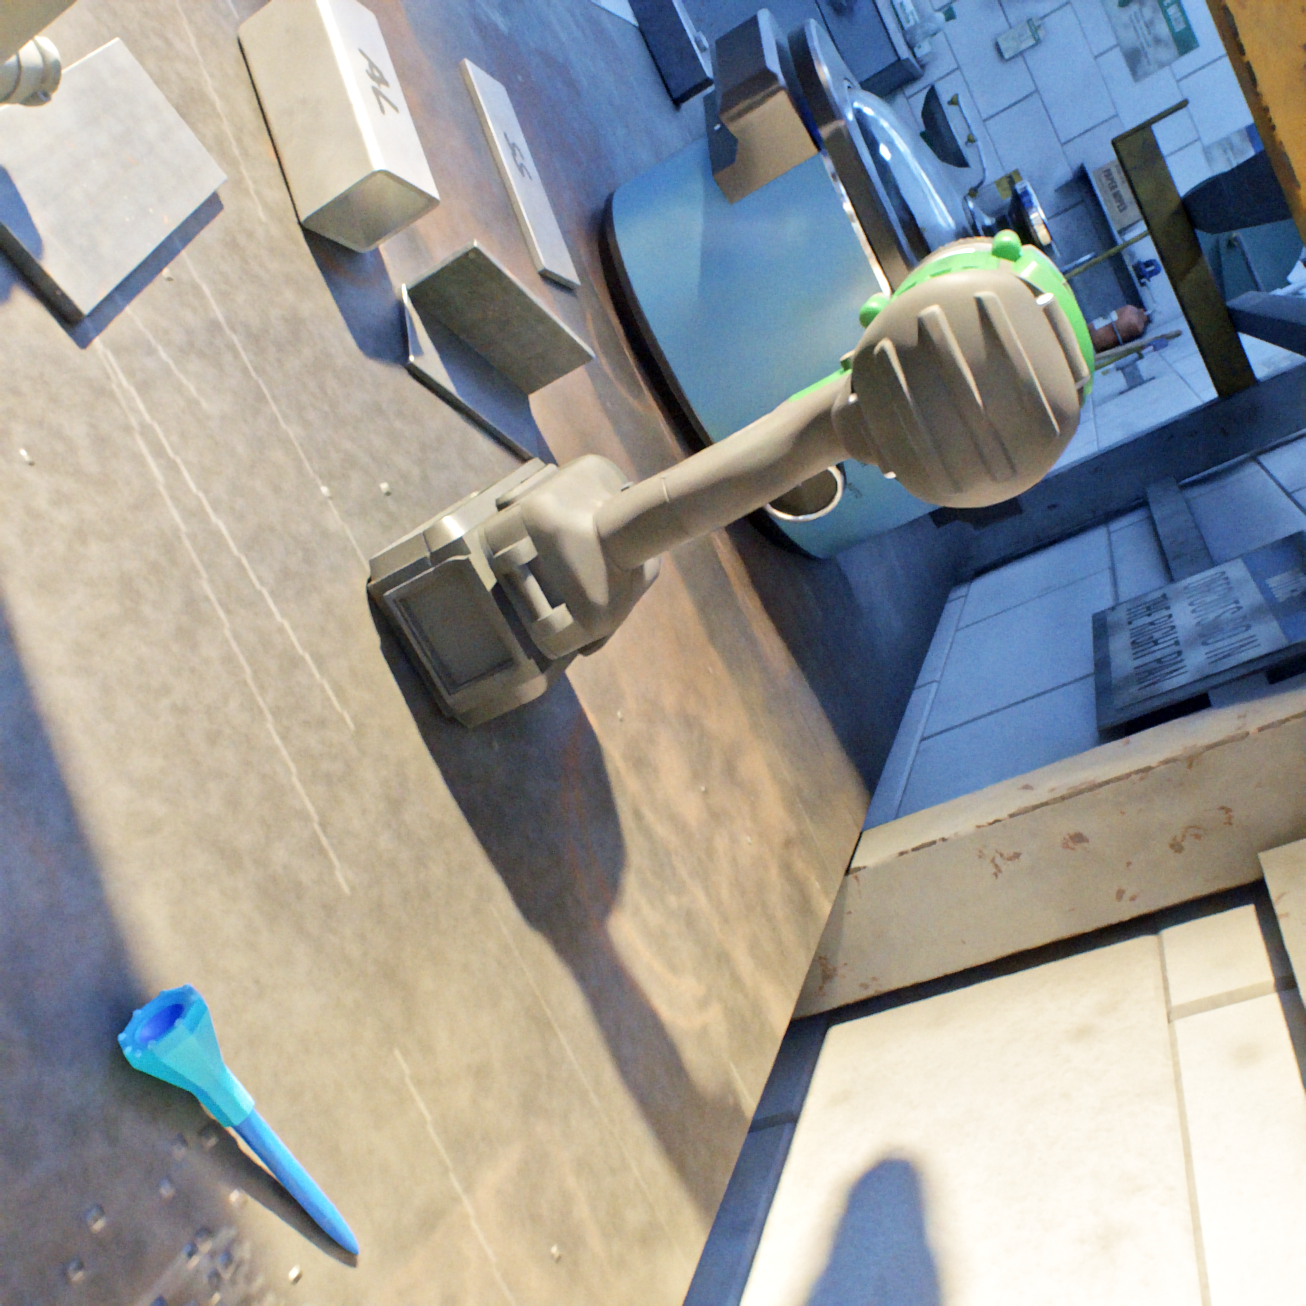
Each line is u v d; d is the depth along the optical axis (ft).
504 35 2.480
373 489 1.466
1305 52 1.905
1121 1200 1.718
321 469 1.391
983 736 3.871
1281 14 1.900
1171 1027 2.039
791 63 2.315
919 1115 2.136
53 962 0.886
